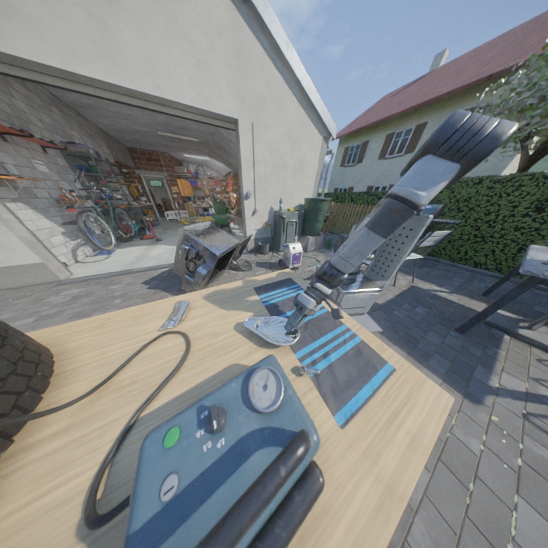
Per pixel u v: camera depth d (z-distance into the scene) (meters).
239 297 0.567
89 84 1.367
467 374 0.969
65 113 2.951
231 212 9.444
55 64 1.181
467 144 0.207
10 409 0.219
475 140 0.203
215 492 0.145
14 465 0.206
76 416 0.253
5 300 1.516
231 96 1.758
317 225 2.860
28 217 1.886
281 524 0.141
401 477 0.205
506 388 0.902
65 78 1.303
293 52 1.775
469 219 2.408
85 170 2.866
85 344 0.375
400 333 1.258
